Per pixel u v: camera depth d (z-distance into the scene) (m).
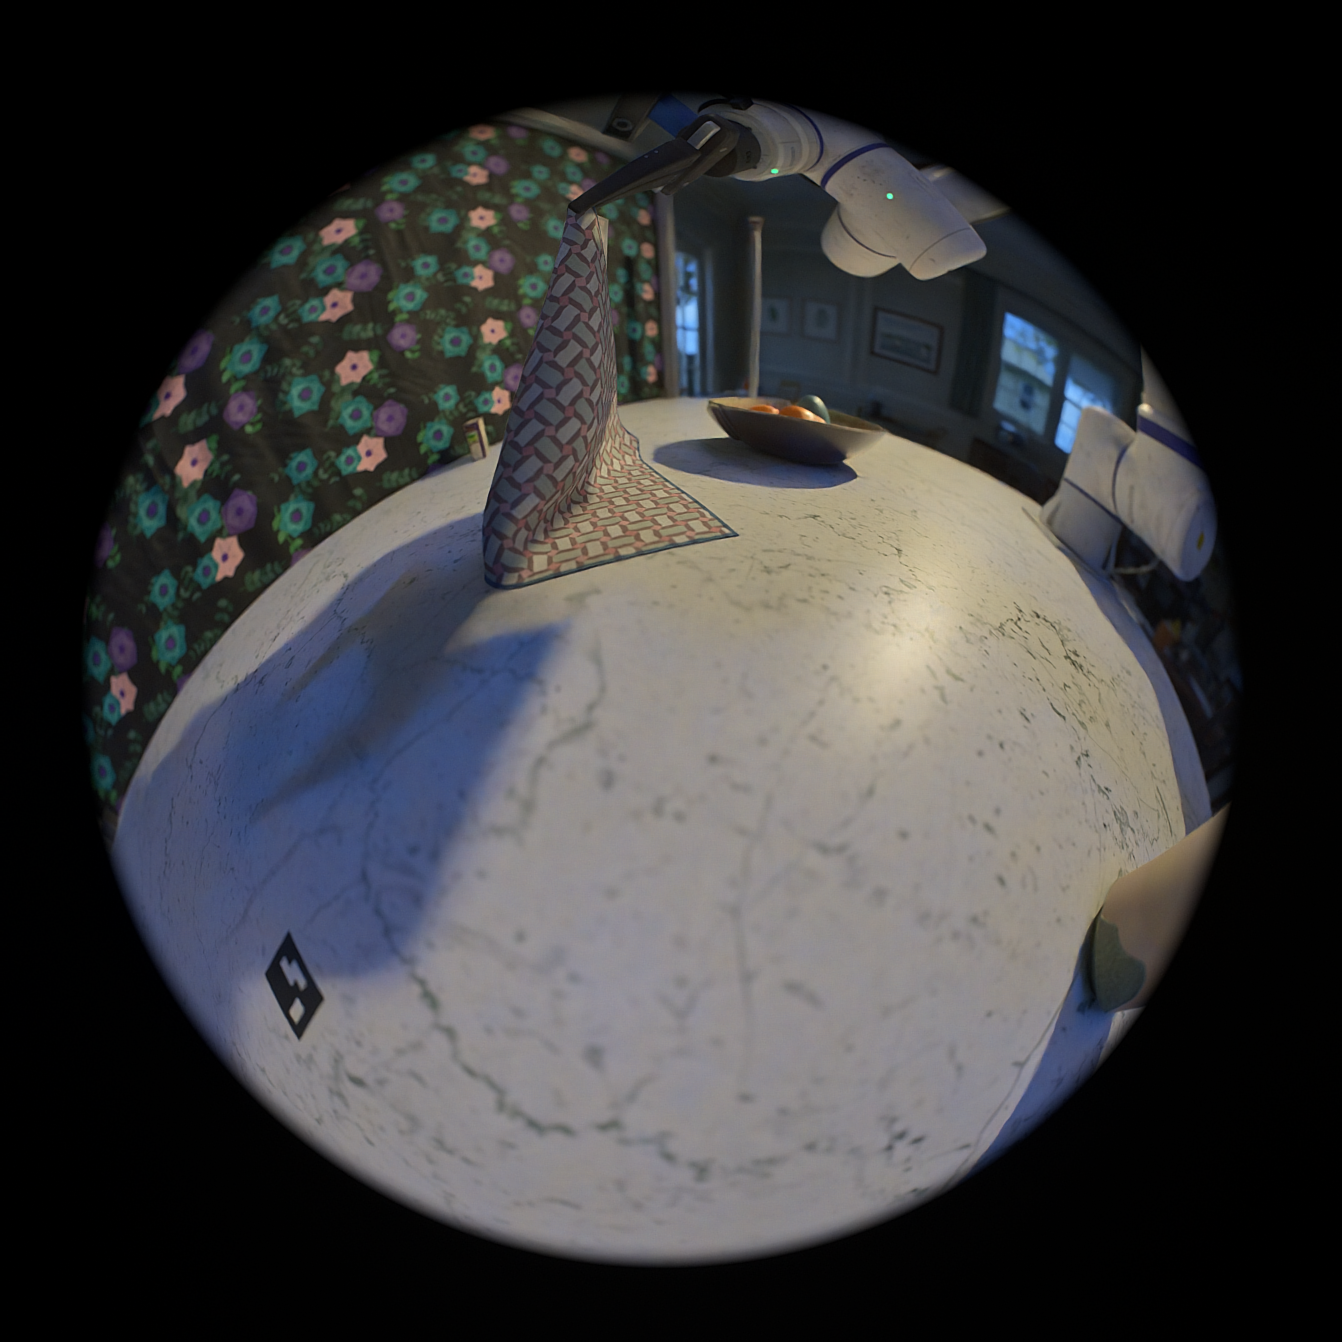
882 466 0.410
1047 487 0.542
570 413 0.176
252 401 0.133
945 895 0.079
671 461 0.358
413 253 0.169
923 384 1.839
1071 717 0.114
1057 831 0.078
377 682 0.152
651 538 0.224
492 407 0.525
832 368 2.229
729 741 0.126
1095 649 0.151
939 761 0.113
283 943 0.057
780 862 0.097
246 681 0.162
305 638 0.189
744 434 0.348
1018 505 0.439
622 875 0.097
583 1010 0.068
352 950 0.067
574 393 0.169
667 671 0.149
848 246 0.141
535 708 0.139
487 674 0.152
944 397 1.799
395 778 0.116
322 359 0.196
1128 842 0.053
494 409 0.533
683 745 0.126
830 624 0.166
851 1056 0.051
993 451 1.801
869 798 0.107
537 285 0.405
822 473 0.343
